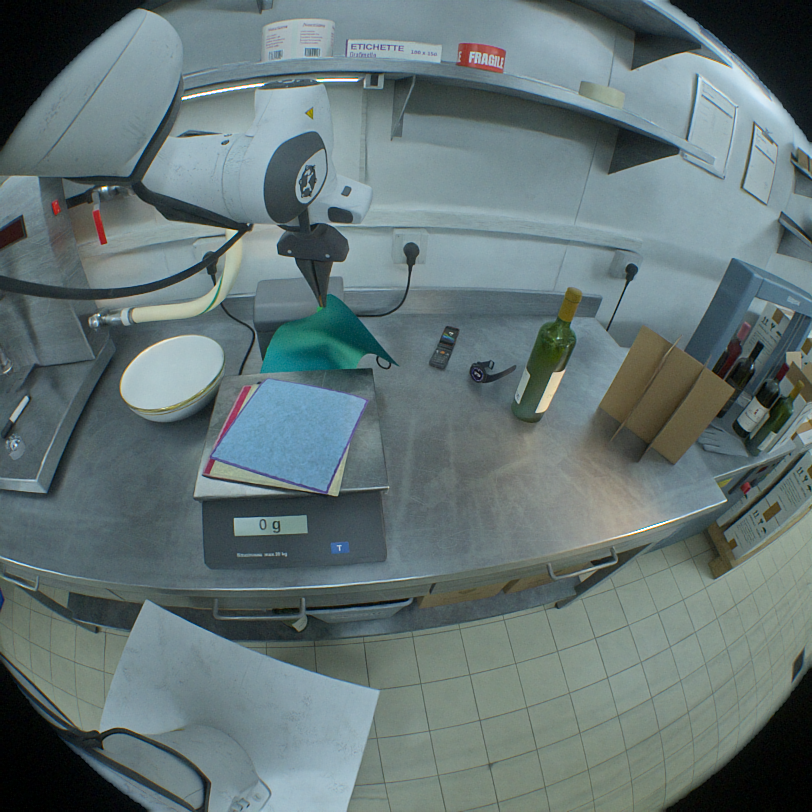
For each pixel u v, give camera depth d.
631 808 0.579
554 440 0.747
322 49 0.431
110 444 0.634
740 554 1.257
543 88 0.462
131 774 0.092
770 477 1.130
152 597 0.542
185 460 0.635
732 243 0.999
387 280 0.994
